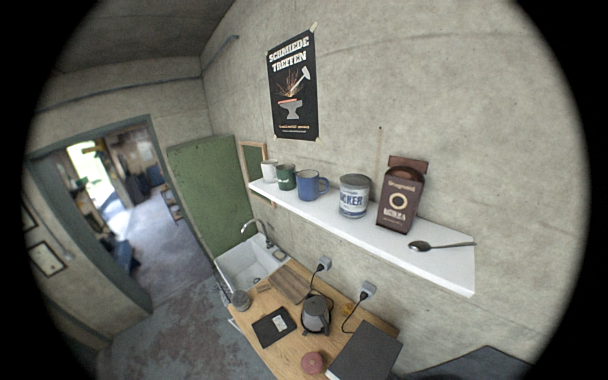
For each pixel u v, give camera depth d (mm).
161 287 1713
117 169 3382
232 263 1373
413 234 373
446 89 265
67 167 1249
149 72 886
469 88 230
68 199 744
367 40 329
